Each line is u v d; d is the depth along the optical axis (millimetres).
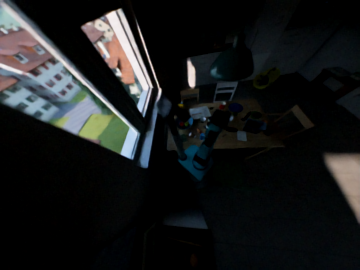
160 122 1574
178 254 639
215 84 2956
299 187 1389
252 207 1358
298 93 2272
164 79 2040
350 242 1076
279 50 2191
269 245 1156
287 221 1235
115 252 538
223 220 1335
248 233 1234
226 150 1838
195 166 887
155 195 1188
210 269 591
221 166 1296
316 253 1074
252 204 1374
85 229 409
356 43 1725
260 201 1377
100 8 621
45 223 300
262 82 2422
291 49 2171
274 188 1428
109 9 679
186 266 607
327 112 1913
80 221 393
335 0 1598
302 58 2317
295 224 1211
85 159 425
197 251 633
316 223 1188
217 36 2406
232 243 1212
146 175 984
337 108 1923
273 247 1144
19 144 263
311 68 2363
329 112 1906
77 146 397
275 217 1270
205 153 667
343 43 1866
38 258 283
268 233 1207
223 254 1177
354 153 1495
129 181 713
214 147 1157
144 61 1282
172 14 1989
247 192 1454
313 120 1873
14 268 245
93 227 441
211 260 609
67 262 346
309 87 2280
